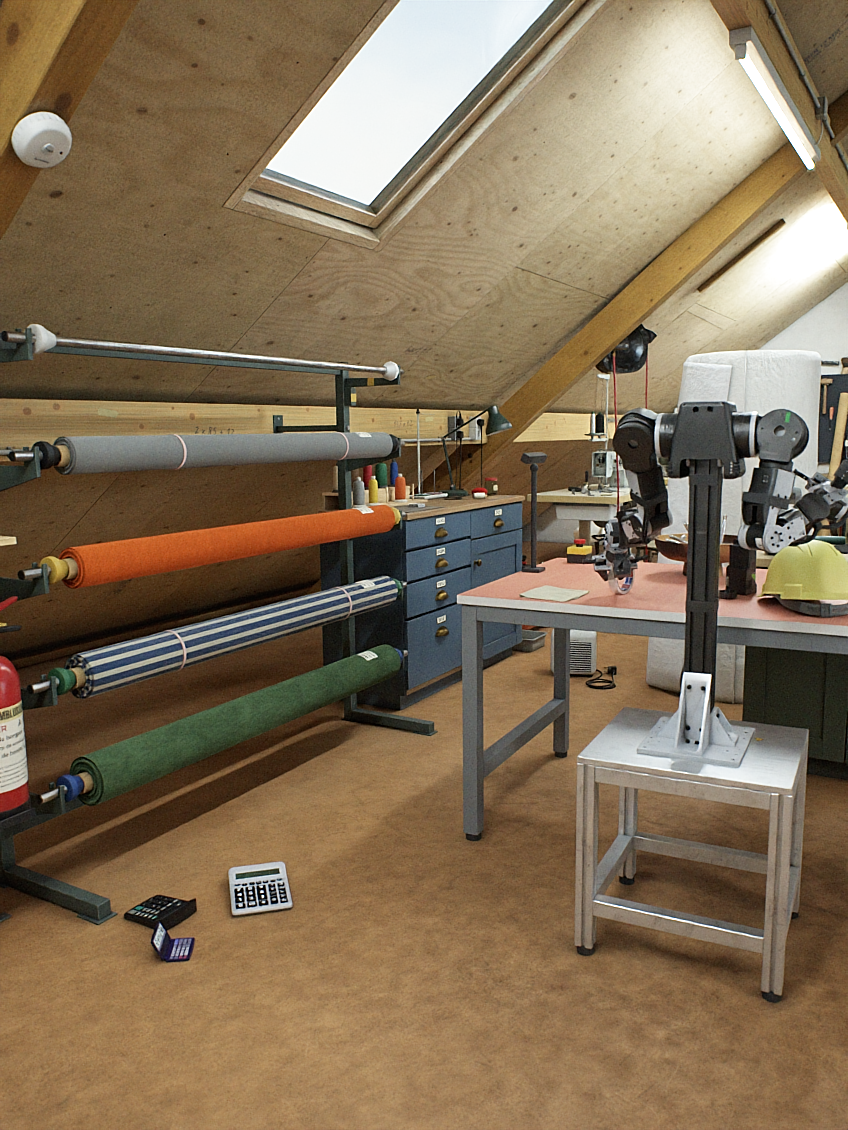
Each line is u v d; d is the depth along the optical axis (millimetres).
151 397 3267
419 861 2538
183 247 2632
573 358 5120
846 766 3071
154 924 2195
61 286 2491
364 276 3343
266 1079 1682
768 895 1862
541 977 1990
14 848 2641
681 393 4007
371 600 3349
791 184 4516
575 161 3448
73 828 2773
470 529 4255
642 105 3352
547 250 4013
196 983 1981
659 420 1996
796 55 3369
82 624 4948
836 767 3088
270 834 2720
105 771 2340
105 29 1653
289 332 3402
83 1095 1644
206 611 5925
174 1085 1668
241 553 2752
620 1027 1818
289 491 4905
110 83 1999
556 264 4201
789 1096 1620
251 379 3562
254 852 2603
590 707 3928
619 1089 1646
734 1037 1782
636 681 4323
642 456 2030
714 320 6642
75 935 2176
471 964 2042
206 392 3456
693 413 1939
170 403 3290
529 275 4143
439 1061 1726
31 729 3716
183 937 2165
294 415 3894
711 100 3614
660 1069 1696
